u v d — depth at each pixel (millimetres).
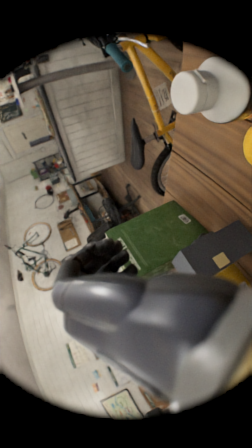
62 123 1824
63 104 1684
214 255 320
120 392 2270
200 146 368
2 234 3942
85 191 4959
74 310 75
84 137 2072
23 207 4754
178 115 382
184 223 498
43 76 1213
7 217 4571
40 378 2403
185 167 447
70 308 77
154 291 57
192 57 267
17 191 5207
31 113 4415
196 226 488
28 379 2205
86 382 2384
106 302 63
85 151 2217
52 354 2642
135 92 1611
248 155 229
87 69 1321
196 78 109
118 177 3336
